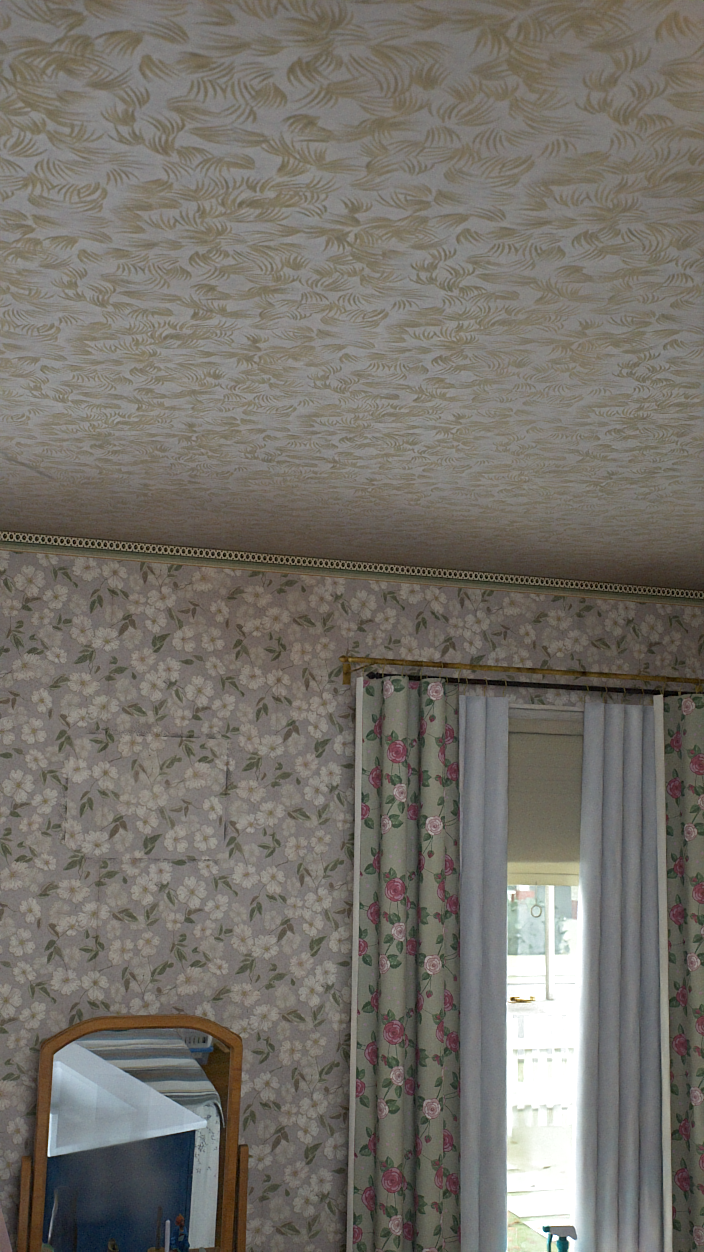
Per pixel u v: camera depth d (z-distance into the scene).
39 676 3.630
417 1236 3.487
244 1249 3.509
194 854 3.696
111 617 3.710
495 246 1.835
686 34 1.349
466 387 2.411
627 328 2.119
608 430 2.647
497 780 3.855
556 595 4.138
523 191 1.679
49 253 1.889
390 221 1.767
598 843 3.928
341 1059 3.747
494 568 4.026
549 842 3.984
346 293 2.005
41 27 1.360
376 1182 3.489
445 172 1.635
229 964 3.686
